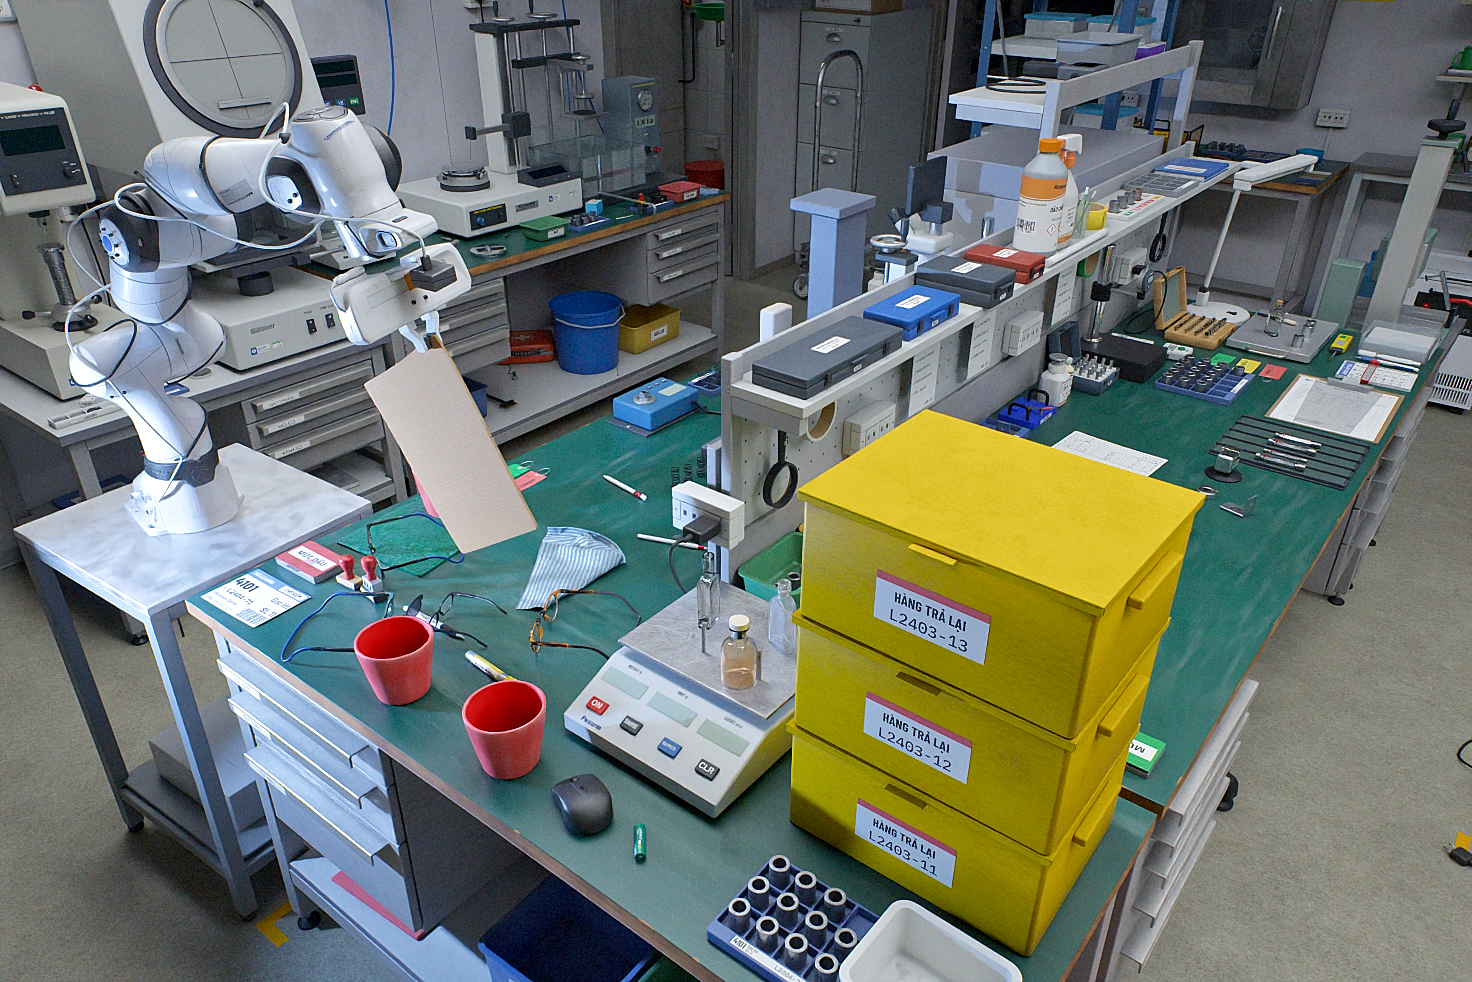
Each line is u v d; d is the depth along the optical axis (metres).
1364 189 4.761
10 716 2.729
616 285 4.333
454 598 1.797
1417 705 2.808
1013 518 1.079
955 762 1.142
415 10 3.816
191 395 2.852
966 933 1.226
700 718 1.437
